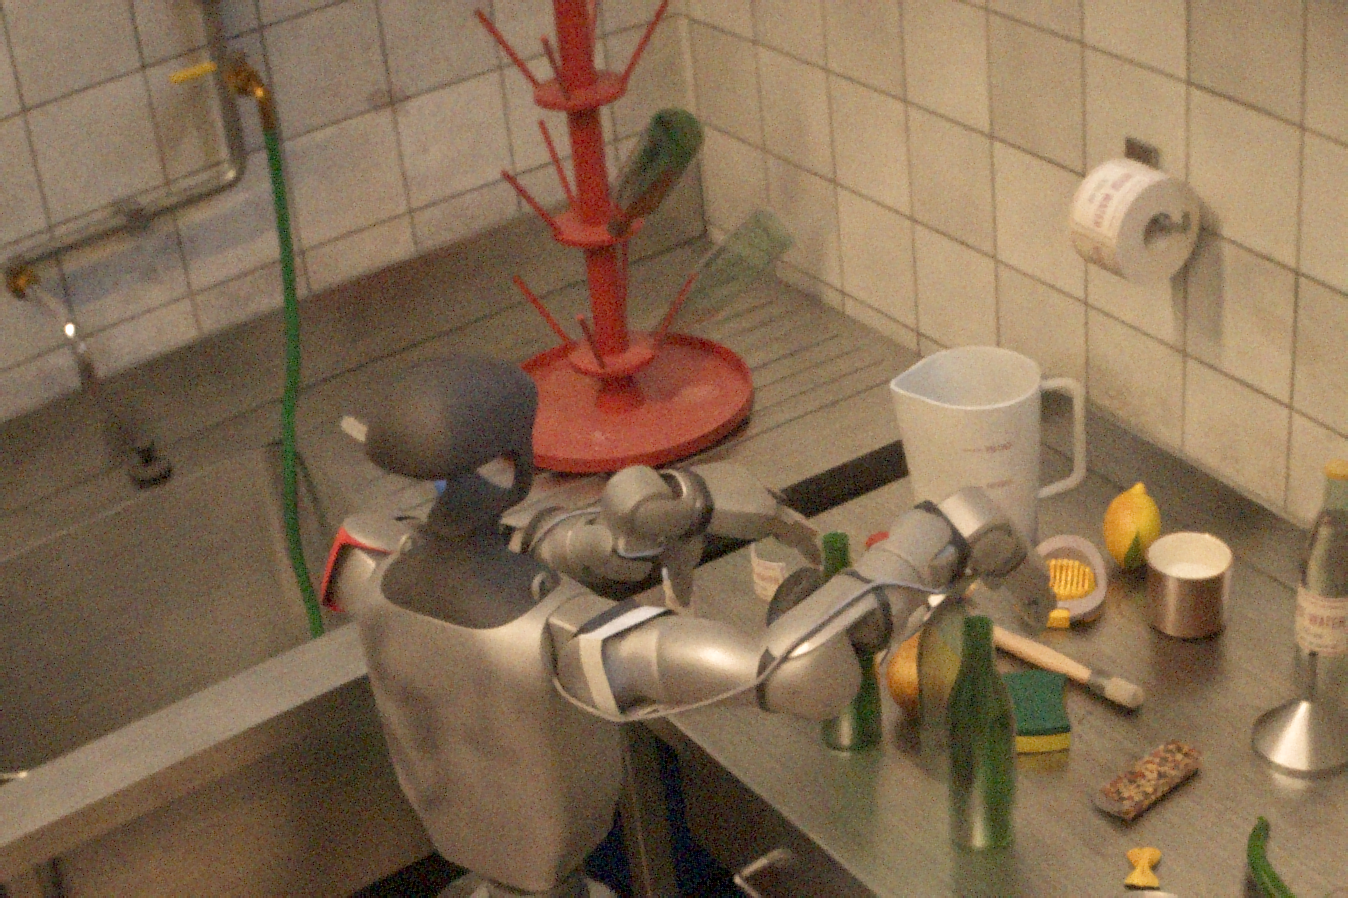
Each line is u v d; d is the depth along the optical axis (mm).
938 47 2253
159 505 2445
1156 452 2240
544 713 1754
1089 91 2086
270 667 2135
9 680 2434
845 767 1982
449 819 1899
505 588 1737
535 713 1752
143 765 2026
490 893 1979
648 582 3127
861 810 1934
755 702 1641
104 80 2238
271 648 2647
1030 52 2132
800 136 2556
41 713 2484
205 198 2350
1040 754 1978
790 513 1959
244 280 2487
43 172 2252
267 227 2468
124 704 2552
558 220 2341
